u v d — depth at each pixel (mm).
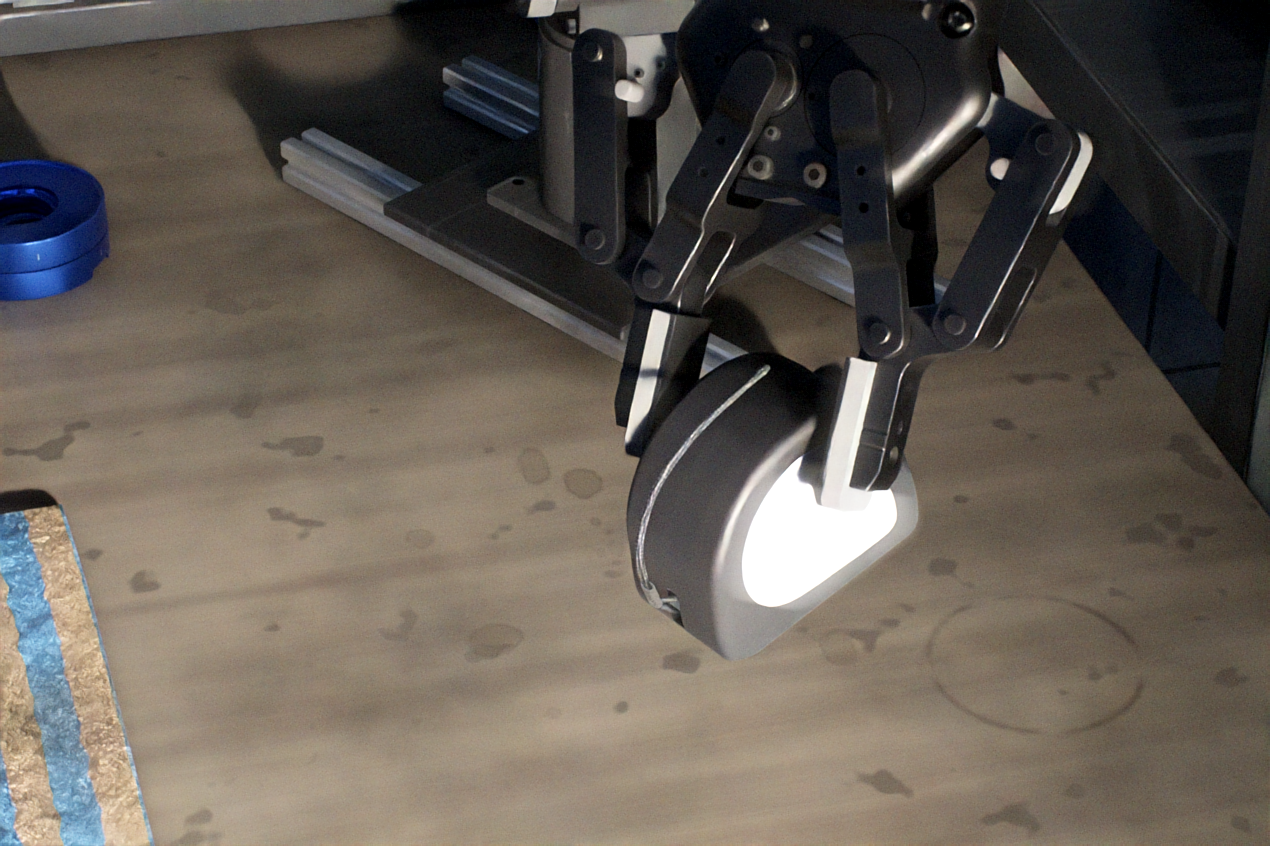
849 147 688
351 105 1312
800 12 701
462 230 1169
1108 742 955
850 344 1152
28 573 1017
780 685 977
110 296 1176
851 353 1147
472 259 1158
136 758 944
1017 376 1134
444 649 991
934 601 1016
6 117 1299
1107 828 921
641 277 717
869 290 691
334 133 1290
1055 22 1344
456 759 945
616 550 1039
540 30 1135
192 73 1335
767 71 695
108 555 1033
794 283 1190
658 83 724
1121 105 1281
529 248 1158
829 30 697
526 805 927
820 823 921
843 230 689
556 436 1097
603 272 1144
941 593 1020
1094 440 1099
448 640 995
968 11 684
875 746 952
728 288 1186
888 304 689
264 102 1313
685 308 722
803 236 1176
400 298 1177
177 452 1086
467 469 1079
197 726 957
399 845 911
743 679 980
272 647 991
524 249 1158
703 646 994
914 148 688
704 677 980
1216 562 1036
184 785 933
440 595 1016
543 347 1148
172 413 1107
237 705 966
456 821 920
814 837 916
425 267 1197
